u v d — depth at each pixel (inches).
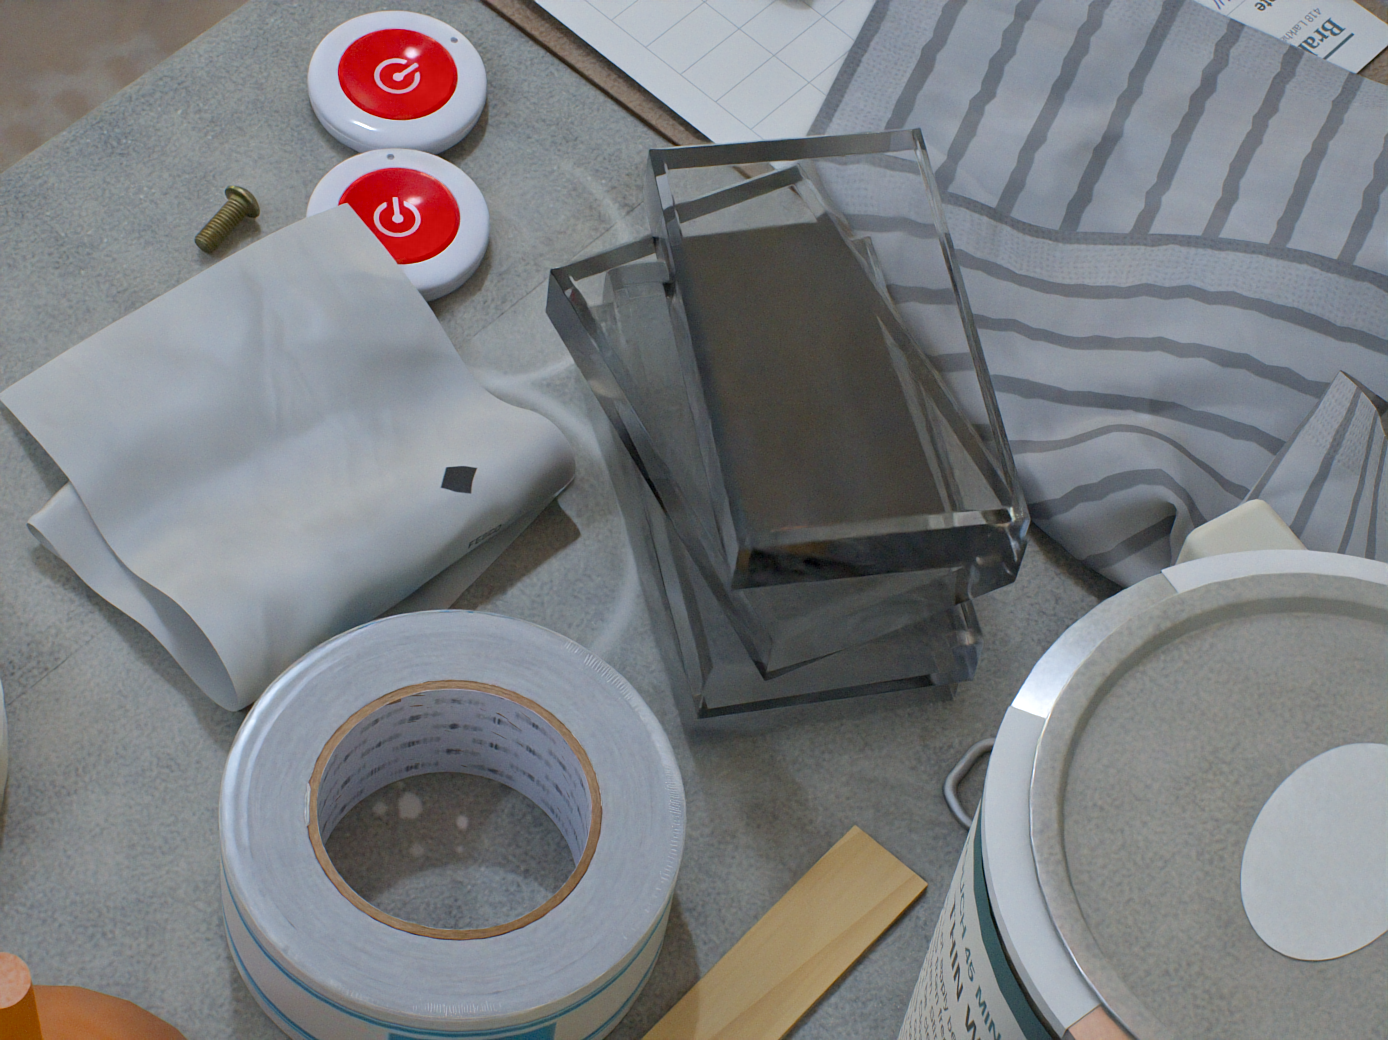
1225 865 31.83
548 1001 36.58
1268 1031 30.94
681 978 39.05
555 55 46.47
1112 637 32.88
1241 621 33.37
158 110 45.30
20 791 39.54
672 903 39.57
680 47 46.43
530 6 46.81
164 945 38.65
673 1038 38.48
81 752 39.90
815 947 39.29
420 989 36.51
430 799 40.01
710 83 46.15
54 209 44.23
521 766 39.61
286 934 36.71
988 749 41.02
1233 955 31.32
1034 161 45.71
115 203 44.38
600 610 41.68
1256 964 31.30
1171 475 41.85
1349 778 32.46
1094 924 31.36
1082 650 32.94
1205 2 47.94
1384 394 43.60
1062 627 42.21
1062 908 31.20
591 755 38.29
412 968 36.64
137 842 39.33
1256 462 43.00
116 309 43.45
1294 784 32.36
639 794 38.08
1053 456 42.53
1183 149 46.19
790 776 40.66
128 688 40.43
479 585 41.71
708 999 38.79
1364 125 46.29
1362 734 32.78
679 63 46.28
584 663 38.95
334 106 44.99
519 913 39.30
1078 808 32.02
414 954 36.73
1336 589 33.45
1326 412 40.36
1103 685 32.64
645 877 37.51
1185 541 39.03
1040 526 42.66
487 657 38.86
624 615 41.67
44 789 39.59
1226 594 33.29
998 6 47.40
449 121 45.05
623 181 45.41
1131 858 31.78
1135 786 32.21
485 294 44.15
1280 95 46.96
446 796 40.05
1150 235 44.73
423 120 45.00
